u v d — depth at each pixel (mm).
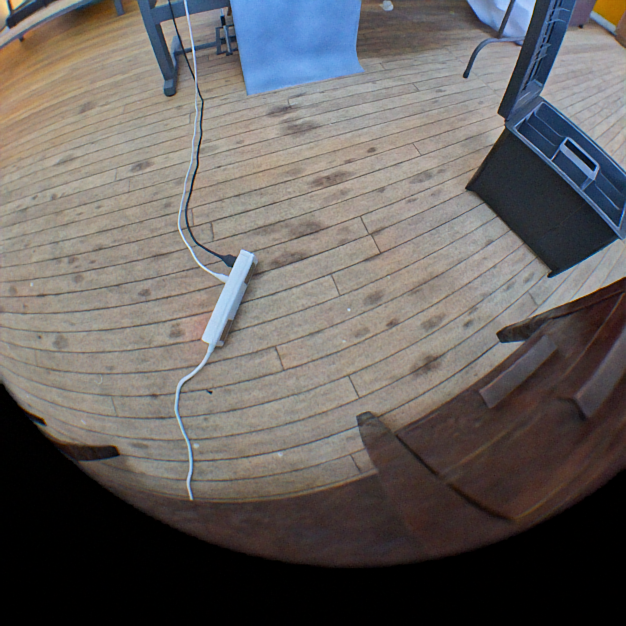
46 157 696
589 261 642
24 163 648
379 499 104
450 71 1268
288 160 835
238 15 881
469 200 788
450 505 63
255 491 227
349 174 820
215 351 455
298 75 1124
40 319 332
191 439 292
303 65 1140
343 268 630
